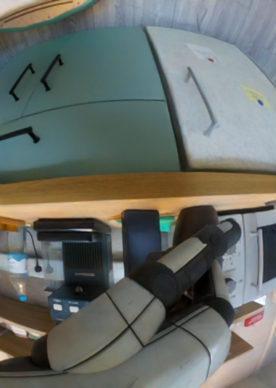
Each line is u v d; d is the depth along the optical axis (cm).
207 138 24.1
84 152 22.3
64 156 22.1
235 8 18.9
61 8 17.7
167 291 6.5
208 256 8.4
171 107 28.5
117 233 78.3
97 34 35.3
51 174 21.4
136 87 26.1
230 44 41.6
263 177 20.3
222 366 55.2
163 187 19.3
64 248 44.5
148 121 23.9
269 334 59.7
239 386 38.5
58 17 21.5
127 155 22.3
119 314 5.2
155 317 5.4
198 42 36.7
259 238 28.8
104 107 24.5
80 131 23.2
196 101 26.3
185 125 24.6
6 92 26.9
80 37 34.9
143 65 28.4
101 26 41.9
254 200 23.7
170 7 30.3
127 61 28.8
